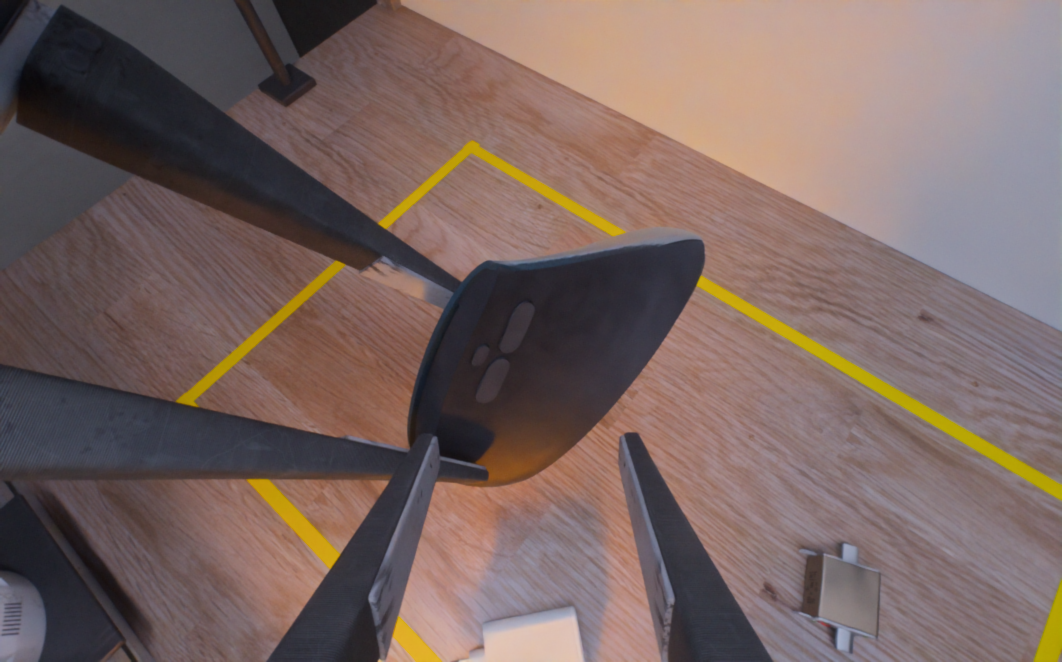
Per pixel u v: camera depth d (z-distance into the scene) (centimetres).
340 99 73.0
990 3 37.5
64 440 8.9
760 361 52.2
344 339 56.0
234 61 165.2
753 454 48.2
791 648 41.3
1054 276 48.3
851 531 44.8
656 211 61.2
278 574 46.0
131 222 65.2
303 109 72.5
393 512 9.8
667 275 16.0
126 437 9.6
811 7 45.0
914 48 42.4
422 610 44.1
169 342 57.1
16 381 8.6
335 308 57.8
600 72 65.6
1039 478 45.8
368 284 59.0
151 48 145.5
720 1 49.7
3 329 59.2
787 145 56.2
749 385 51.1
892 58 43.9
